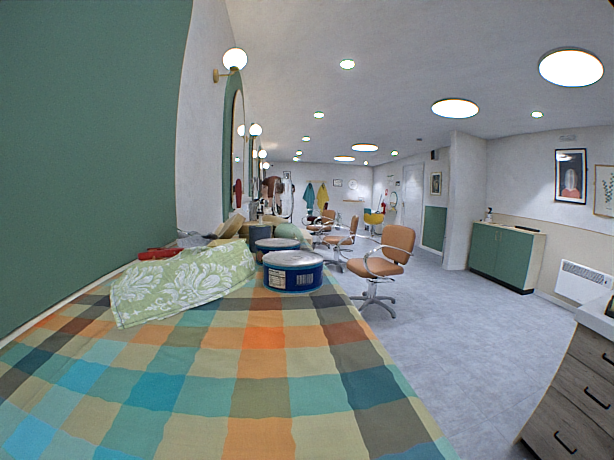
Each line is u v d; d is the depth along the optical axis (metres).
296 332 0.217
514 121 1.995
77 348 0.150
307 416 0.122
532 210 2.362
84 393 0.106
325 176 7.869
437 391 1.132
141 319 0.217
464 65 1.291
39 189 0.182
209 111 1.003
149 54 0.368
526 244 2.235
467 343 1.557
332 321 0.237
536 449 0.491
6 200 0.128
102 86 0.258
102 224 0.336
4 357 0.097
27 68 0.095
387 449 0.095
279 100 2.571
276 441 0.104
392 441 0.100
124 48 0.274
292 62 1.675
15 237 0.148
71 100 0.199
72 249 0.260
